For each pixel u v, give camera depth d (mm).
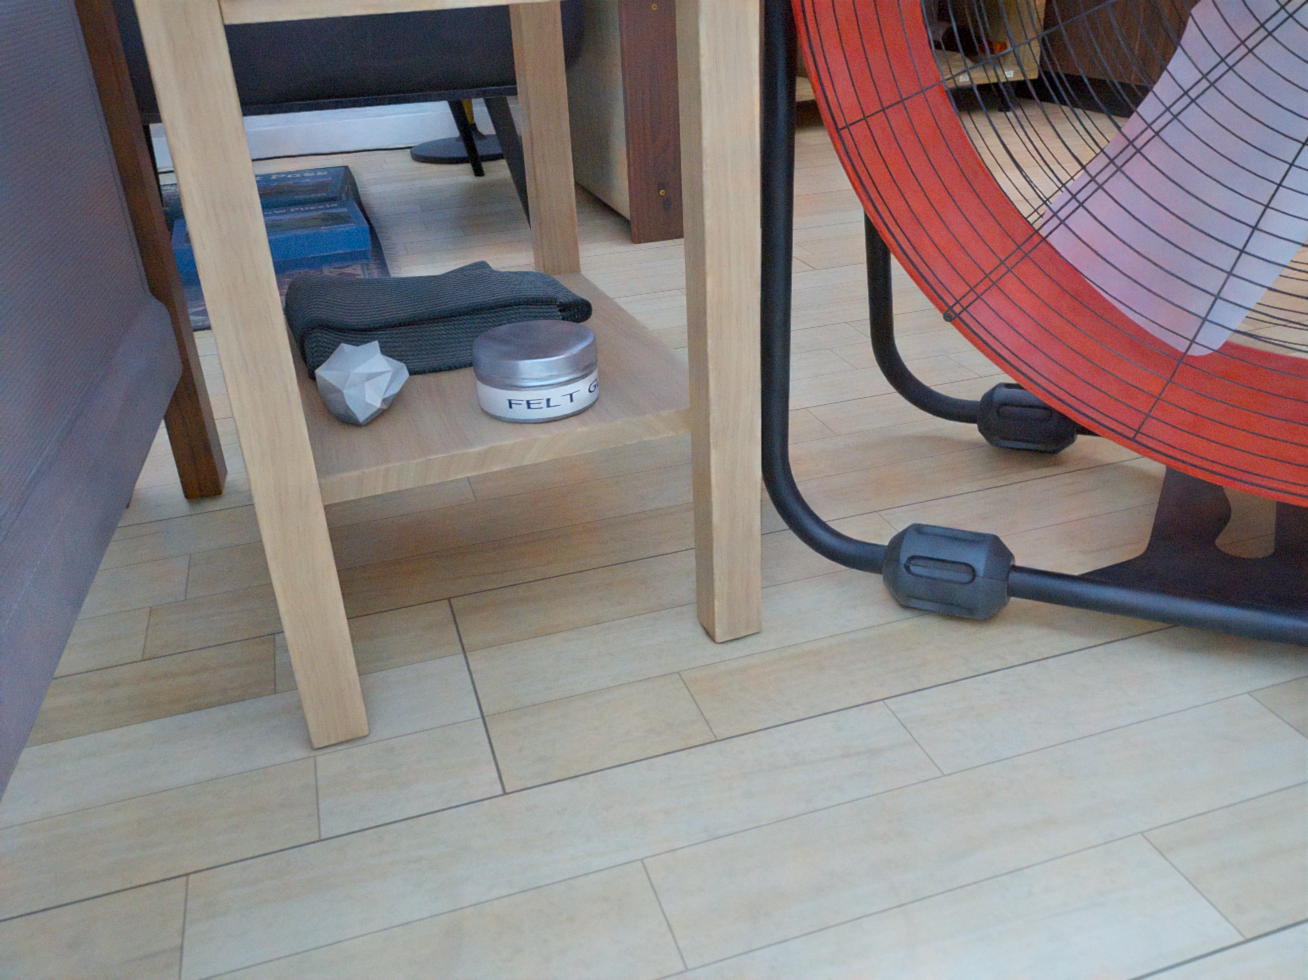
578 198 1867
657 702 641
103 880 538
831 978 468
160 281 820
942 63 2465
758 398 621
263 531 550
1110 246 707
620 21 1447
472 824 560
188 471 887
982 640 680
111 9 768
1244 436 662
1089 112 2396
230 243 489
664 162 1536
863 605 721
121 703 664
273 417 528
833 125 629
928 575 682
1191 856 518
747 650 682
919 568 685
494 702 648
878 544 717
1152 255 688
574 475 914
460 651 696
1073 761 580
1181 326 680
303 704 598
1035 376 649
